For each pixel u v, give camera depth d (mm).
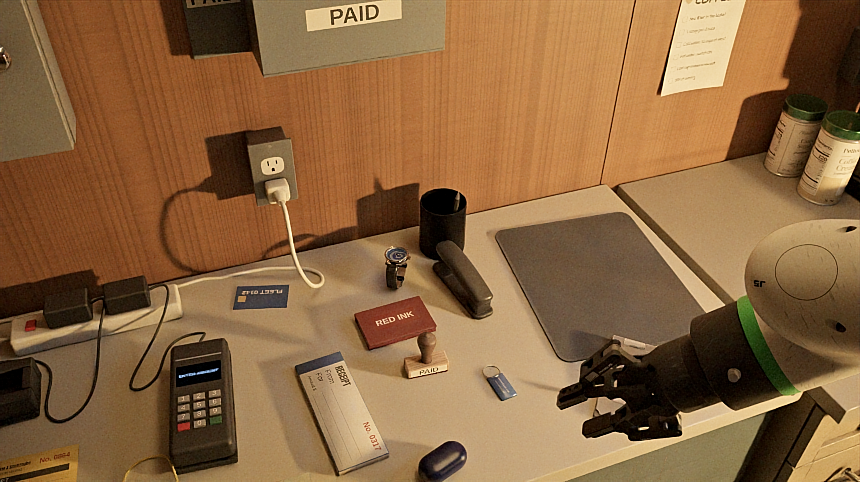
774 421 1182
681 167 1509
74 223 1101
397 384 1054
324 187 1223
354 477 935
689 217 1386
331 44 977
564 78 1265
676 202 1423
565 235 1319
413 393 1041
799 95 1452
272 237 1247
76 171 1053
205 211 1170
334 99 1131
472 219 1360
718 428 1094
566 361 1088
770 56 1409
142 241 1162
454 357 1095
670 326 1143
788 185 1472
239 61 1041
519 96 1254
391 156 1234
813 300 539
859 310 520
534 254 1277
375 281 1225
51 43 939
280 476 935
